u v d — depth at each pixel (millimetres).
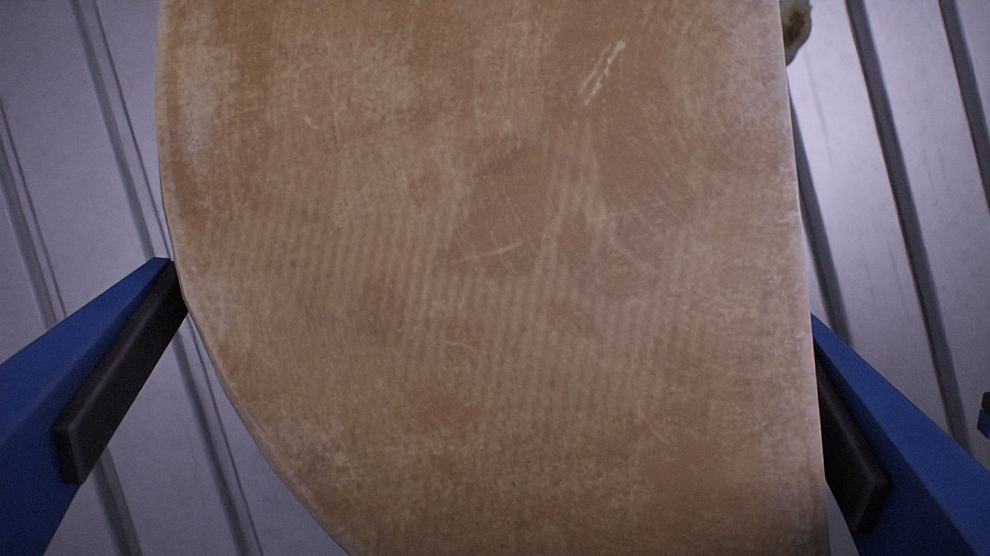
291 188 86
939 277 415
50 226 357
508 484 84
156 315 92
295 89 87
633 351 84
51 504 75
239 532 381
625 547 83
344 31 88
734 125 85
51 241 358
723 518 83
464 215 85
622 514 83
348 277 86
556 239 85
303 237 86
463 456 84
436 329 85
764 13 86
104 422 80
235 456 371
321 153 86
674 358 84
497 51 87
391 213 86
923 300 425
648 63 86
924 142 412
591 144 85
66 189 358
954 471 74
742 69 86
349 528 84
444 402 84
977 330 419
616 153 85
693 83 85
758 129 85
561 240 85
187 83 88
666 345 84
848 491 82
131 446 365
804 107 402
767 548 82
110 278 362
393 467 84
